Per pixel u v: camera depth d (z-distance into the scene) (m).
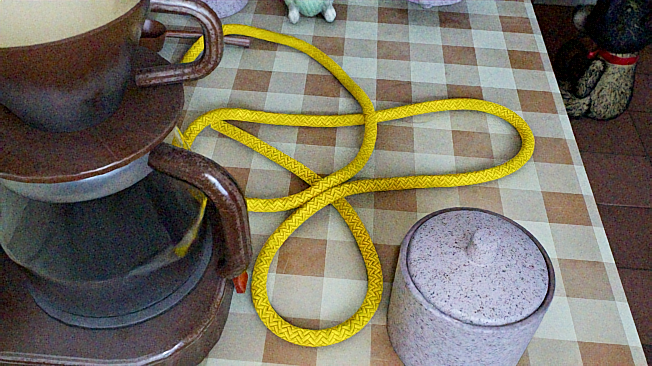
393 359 0.408
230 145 0.548
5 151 0.291
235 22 0.690
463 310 0.343
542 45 0.683
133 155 0.294
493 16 0.721
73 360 0.357
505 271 0.358
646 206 1.558
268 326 0.414
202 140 0.551
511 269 0.360
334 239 0.478
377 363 0.406
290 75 0.625
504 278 0.355
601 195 1.579
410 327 0.375
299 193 0.488
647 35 1.581
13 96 0.270
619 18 1.551
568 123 0.589
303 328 0.422
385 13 0.716
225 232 0.327
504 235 0.379
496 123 0.584
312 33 0.681
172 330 0.372
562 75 1.945
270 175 0.524
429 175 0.516
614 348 0.420
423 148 0.555
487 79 0.633
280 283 0.447
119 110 0.315
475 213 0.396
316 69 0.634
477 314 0.342
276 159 0.526
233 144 0.549
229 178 0.313
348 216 0.482
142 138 0.301
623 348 0.421
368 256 0.455
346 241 0.477
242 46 0.654
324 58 0.630
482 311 0.343
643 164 1.668
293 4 0.688
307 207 0.478
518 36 0.693
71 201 0.306
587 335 0.427
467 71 0.641
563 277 0.461
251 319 0.425
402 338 0.391
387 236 0.482
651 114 1.822
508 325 0.341
